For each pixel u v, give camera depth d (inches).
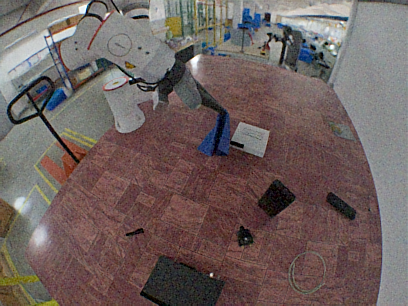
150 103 31.04
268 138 23.72
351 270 9.80
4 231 34.12
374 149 18.15
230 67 43.02
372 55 16.47
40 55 113.01
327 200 16.14
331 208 15.60
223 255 13.81
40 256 11.43
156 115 28.21
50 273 10.37
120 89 20.18
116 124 25.00
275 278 11.65
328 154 21.25
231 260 13.42
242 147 21.72
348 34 23.85
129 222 16.10
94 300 9.71
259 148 20.92
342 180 17.97
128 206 17.37
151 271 12.75
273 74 40.73
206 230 15.60
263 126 25.52
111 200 17.80
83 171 20.65
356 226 13.21
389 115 14.03
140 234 15.27
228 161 21.19
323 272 10.84
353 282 8.67
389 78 12.72
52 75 145.63
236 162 21.04
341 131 24.72
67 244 13.47
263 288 11.15
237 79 37.27
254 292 11.01
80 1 111.87
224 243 14.61
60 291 9.23
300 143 22.92
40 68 122.33
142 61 8.44
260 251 13.73
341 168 19.33
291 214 15.95
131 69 8.95
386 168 14.15
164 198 18.07
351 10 17.70
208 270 12.88
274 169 20.06
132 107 23.75
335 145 22.47
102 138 25.09
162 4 71.83
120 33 6.58
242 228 14.92
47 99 25.85
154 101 12.17
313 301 8.94
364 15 14.09
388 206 11.73
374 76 17.35
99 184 19.25
